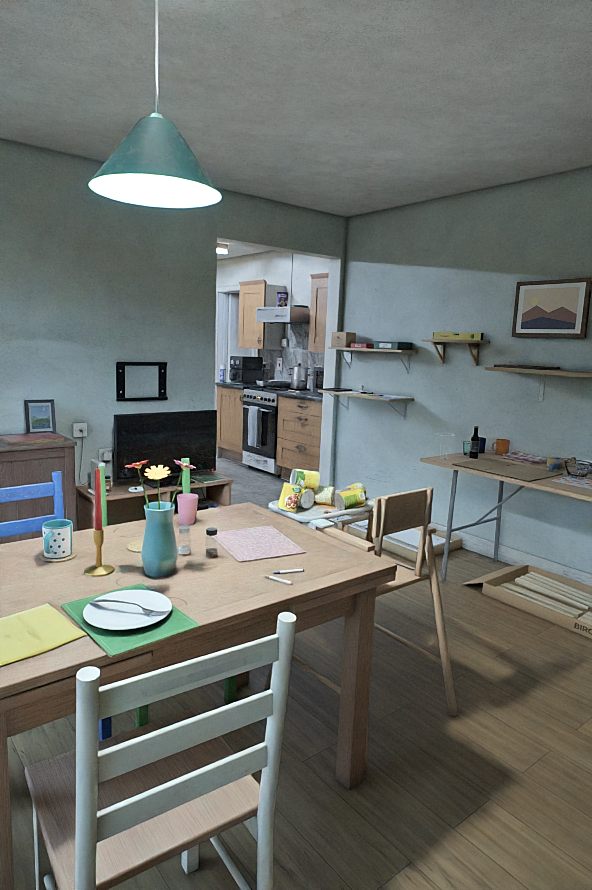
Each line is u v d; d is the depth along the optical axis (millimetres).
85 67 2285
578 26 1866
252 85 2388
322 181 3760
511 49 2024
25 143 3233
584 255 3319
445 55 2083
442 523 4251
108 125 2906
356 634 1749
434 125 2741
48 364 3504
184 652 1381
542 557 3655
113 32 2014
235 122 2801
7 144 3191
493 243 3764
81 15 1914
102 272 3619
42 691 1118
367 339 4711
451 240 4013
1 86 2493
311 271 6182
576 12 1790
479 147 3016
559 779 1914
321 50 2082
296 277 6387
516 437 3736
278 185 3896
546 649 2750
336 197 4155
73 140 3152
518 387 3699
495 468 3233
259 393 6046
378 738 2080
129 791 1218
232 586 1542
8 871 1171
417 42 2002
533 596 3283
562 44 1978
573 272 3375
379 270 4555
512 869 1575
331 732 2103
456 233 3977
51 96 2578
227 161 3417
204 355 4159
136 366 3853
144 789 1225
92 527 3459
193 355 4104
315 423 5401
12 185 3237
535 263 3551
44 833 1110
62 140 3159
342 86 2365
